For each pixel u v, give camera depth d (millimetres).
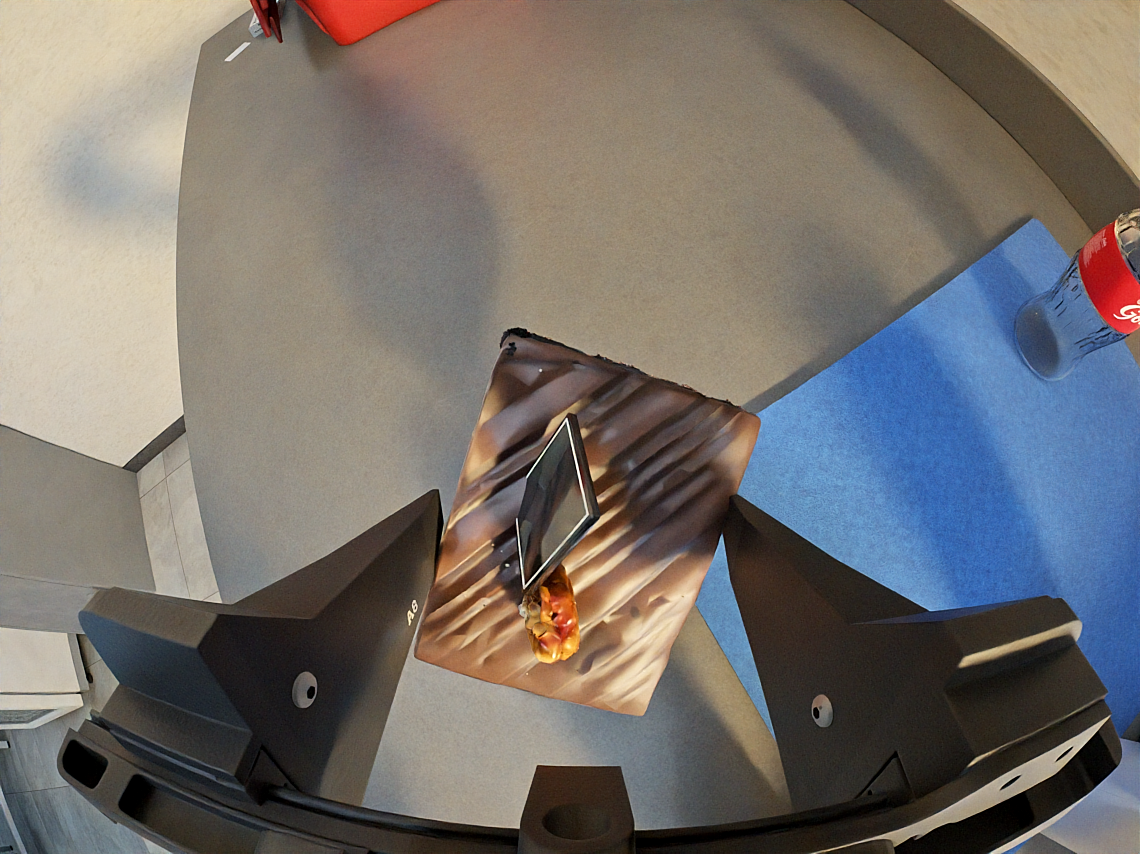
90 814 1077
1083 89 182
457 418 278
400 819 52
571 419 108
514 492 119
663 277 282
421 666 243
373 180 346
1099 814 90
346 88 398
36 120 449
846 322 257
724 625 223
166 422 1350
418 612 110
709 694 218
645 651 122
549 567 98
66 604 1029
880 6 309
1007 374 227
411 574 106
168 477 1399
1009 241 247
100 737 50
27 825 1071
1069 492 200
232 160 403
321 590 79
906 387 237
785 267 272
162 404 1278
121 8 412
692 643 226
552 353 117
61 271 732
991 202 261
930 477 222
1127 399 202
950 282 248
